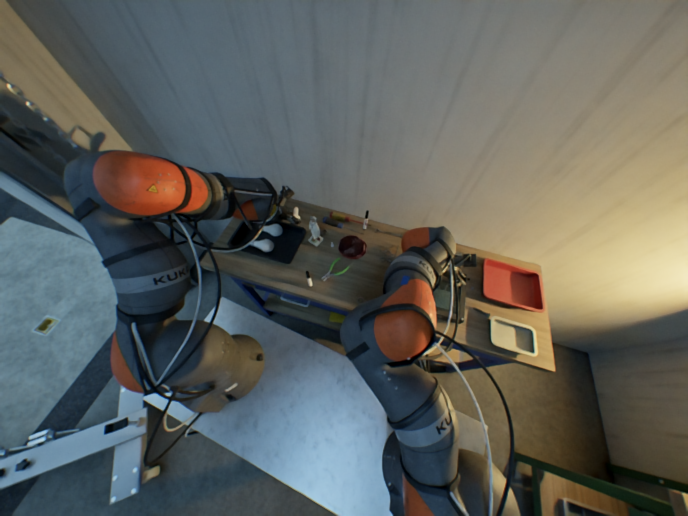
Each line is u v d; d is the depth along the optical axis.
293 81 0.754
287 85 0.770
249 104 0.865
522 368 1.742
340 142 0.892
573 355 1.816
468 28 0.548
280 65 0.726
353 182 1.040
